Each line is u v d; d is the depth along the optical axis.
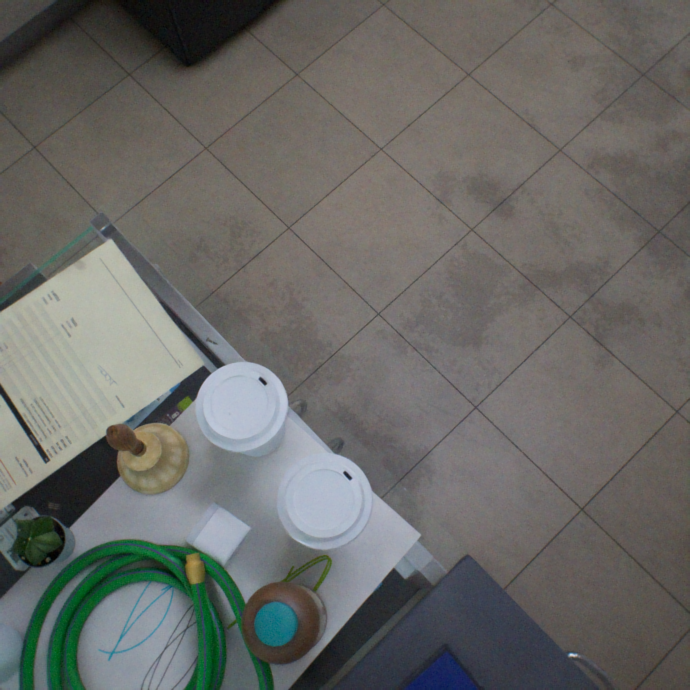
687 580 1.746
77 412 0.932
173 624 0.856
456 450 1.852
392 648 0.841
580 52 2.164
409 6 2.233
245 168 2.099
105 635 0.856
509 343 1.925
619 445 1.840
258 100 2.160
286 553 0.874
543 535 1.787
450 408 1.883
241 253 2.026
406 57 2.182
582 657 0.949
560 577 1.759
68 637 0.843
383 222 2.036
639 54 2.155
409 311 1.960
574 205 2.028
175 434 0.911
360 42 2.203
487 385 1.896
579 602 1.741
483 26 2.203
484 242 2.007
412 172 2.075
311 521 0.758
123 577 0.859
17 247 2.057
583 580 1.755
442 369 1.912
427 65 2.172
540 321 1.939
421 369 1.915
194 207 2.071
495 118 2.114
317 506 0.763
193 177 2.097
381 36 2.206
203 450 0.912
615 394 1.877
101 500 0.900
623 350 1.908
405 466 1.846
